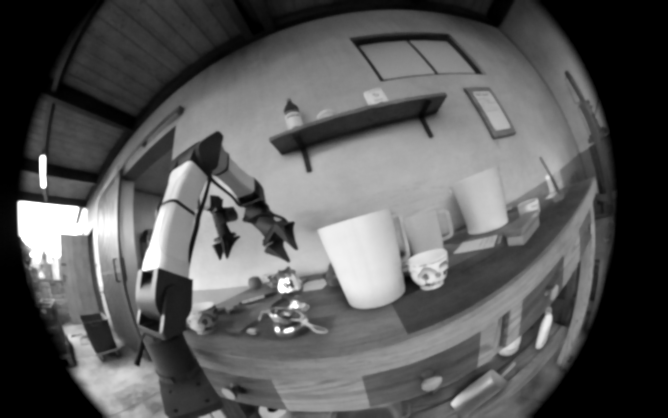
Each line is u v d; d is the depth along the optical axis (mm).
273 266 811
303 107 912
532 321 116
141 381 471
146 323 133
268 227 496
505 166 644
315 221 806
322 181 828
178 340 133
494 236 339
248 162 922
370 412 377
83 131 791
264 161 903
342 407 171
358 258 294
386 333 191
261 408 338
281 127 917
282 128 915
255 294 607
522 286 128
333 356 173
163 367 97
